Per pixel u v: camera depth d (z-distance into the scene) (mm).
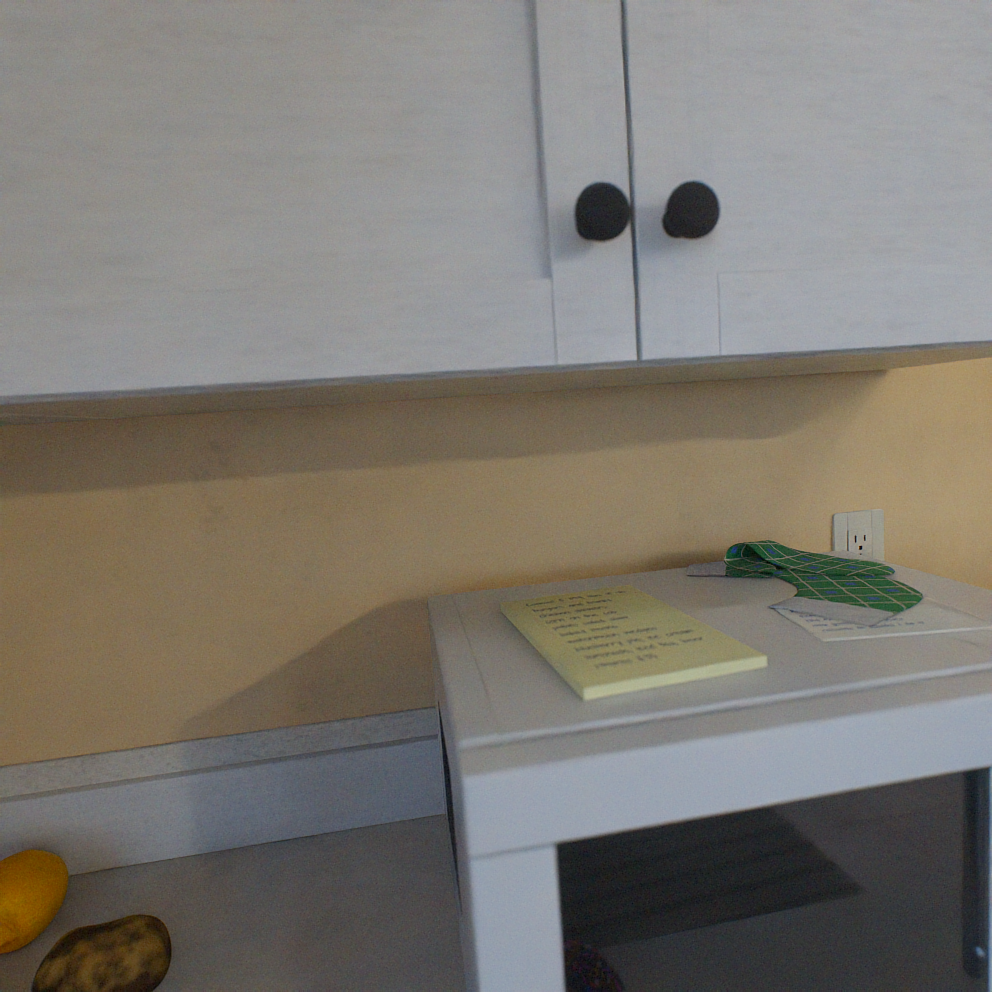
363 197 395
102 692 684
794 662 423
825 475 801
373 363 397
